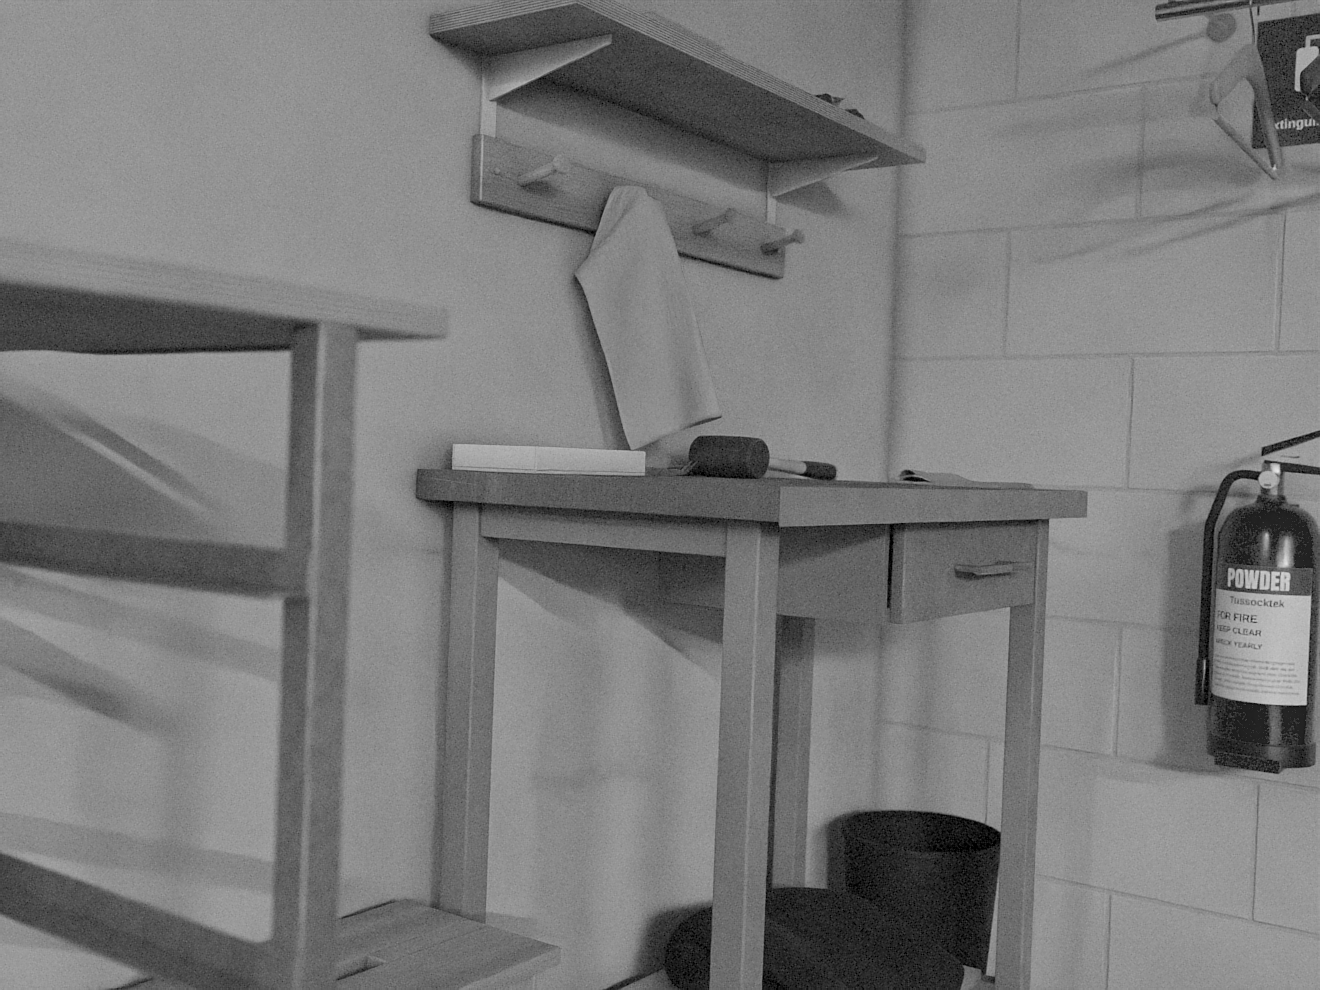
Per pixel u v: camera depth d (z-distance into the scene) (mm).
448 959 1368
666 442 2002
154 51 1310
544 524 1532
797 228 2275
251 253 1407
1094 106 2355
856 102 2418
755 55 2150
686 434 2042
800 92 1841
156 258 1320
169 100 1325
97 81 1264
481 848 1613
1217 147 2238
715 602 1770
